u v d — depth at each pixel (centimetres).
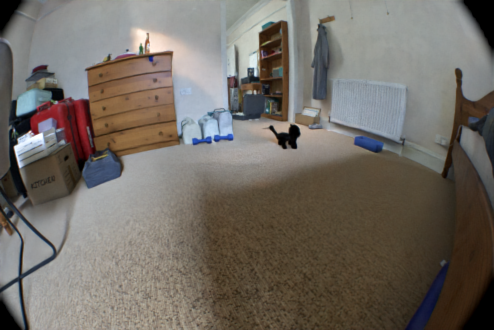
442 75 59.2
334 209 66.3
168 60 126.9
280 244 52.0
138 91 127.3
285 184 88.4
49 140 64.7
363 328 20.1
